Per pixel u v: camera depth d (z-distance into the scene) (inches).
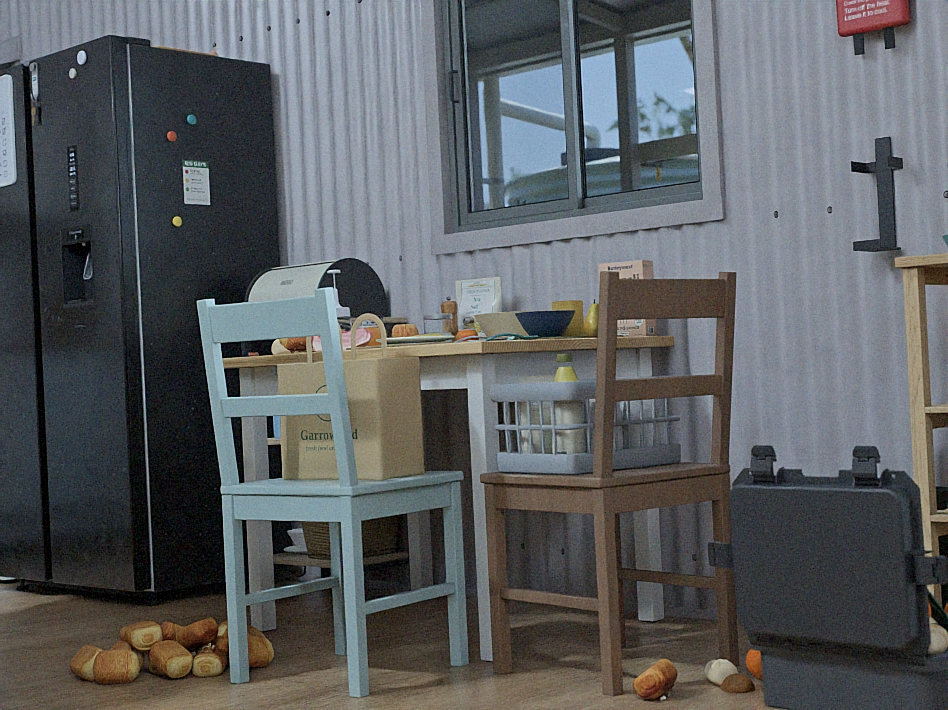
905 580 104.75
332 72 194.83
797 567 111.26
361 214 192.41
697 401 157.43
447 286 182.10
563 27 170.46
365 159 191.13
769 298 151.30
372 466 133.69
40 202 194.85
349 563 127.30
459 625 138.38
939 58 138.88
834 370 146.98
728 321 130.99
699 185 159.79
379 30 188.71
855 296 145.08
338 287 182.20
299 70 199.28
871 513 106.32
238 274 195.95
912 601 105.05
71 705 129.57
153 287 186.33
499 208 177.99
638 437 133.99
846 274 145.25
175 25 217.62
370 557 181.96
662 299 126.00
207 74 193.71
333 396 126.81
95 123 185.77
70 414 191.28
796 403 149.30
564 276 169.73
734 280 131.03
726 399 131.66
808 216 148.15
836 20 145.44
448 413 182.12
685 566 159.20
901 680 107.70
